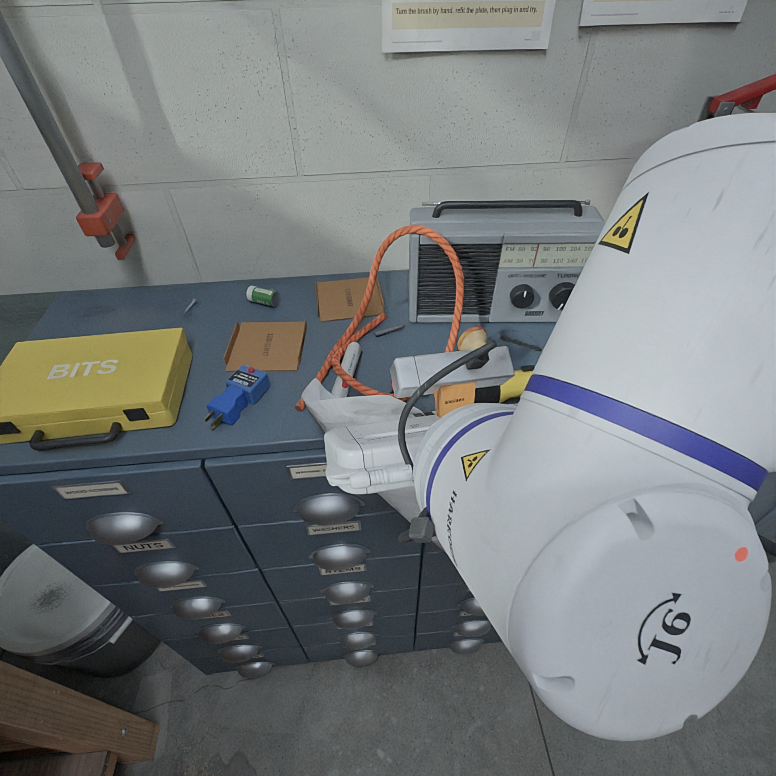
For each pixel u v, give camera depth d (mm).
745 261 157
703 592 156
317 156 670
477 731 1201
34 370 579
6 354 875
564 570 148
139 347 607
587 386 176
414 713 1230
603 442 168
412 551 794
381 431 367
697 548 153
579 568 147
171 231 731
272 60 583
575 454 173
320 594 899
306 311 739
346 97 620
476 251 617
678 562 152
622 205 198
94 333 708
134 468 560
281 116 629
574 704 154
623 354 170
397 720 1220
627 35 599
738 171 161
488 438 237
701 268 162
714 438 158
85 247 737
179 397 598
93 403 538
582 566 147
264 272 799
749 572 159
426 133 661
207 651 1094
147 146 640
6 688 738
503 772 1144
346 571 824
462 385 338
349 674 1295
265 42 569
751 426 159
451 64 604
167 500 607
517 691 1261
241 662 1188
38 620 1065
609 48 607
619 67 624
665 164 182
